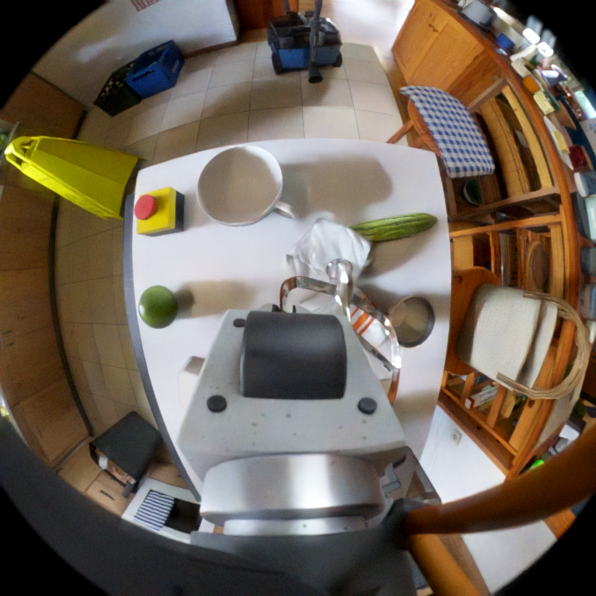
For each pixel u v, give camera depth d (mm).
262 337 68
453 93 573
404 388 385
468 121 411
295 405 63
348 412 61
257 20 695
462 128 418
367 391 70
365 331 340
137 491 730
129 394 1153
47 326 913
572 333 256
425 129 428
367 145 330
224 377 70
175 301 327
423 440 405
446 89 564
